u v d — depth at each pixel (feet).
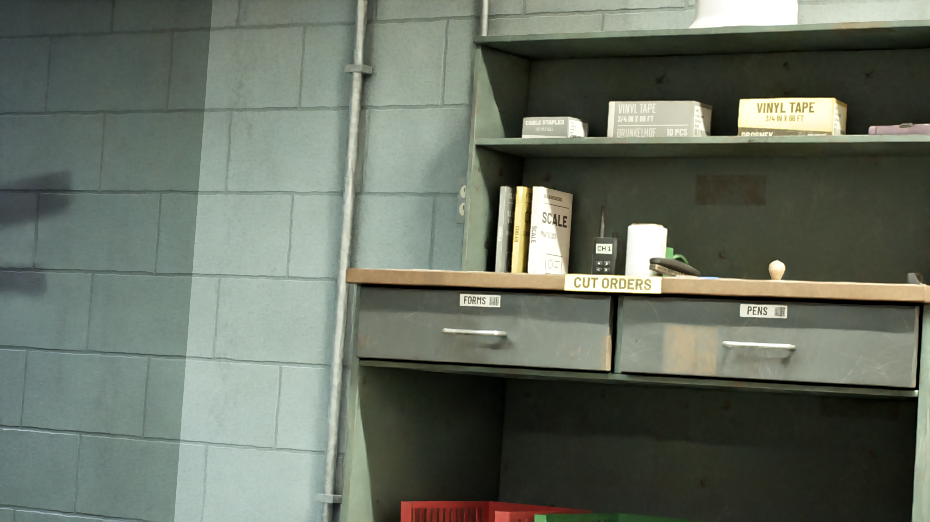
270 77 17.603
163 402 17.886
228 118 17.792
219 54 17.900
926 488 12.391
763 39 14.738
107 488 18.118
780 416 14.860
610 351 13.455
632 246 14.487
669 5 15.759
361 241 16.993
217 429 17.570
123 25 18.473
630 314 13.361
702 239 15.369
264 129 17.588
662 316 13.245
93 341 18.339
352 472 14.426
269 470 17.264
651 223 15.591
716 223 15.323
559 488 15.707
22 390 18.709
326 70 17.315
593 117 15.916
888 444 14.440
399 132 16.896
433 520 14.910
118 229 18.303
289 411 17.212
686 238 15.435
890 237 14.639
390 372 14.772
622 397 15.505
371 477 14.611
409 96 16.877
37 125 18.888
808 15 15.180
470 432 15.635
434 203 16.669
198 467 17.638
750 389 13.688
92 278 18.406
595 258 15.329
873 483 14.470
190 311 17.822
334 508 16.906
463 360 13.961
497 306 13.860
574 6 16.174
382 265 16.870
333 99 17.255
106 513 18.100
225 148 17.781
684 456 15.210
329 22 17.342
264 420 17.332
